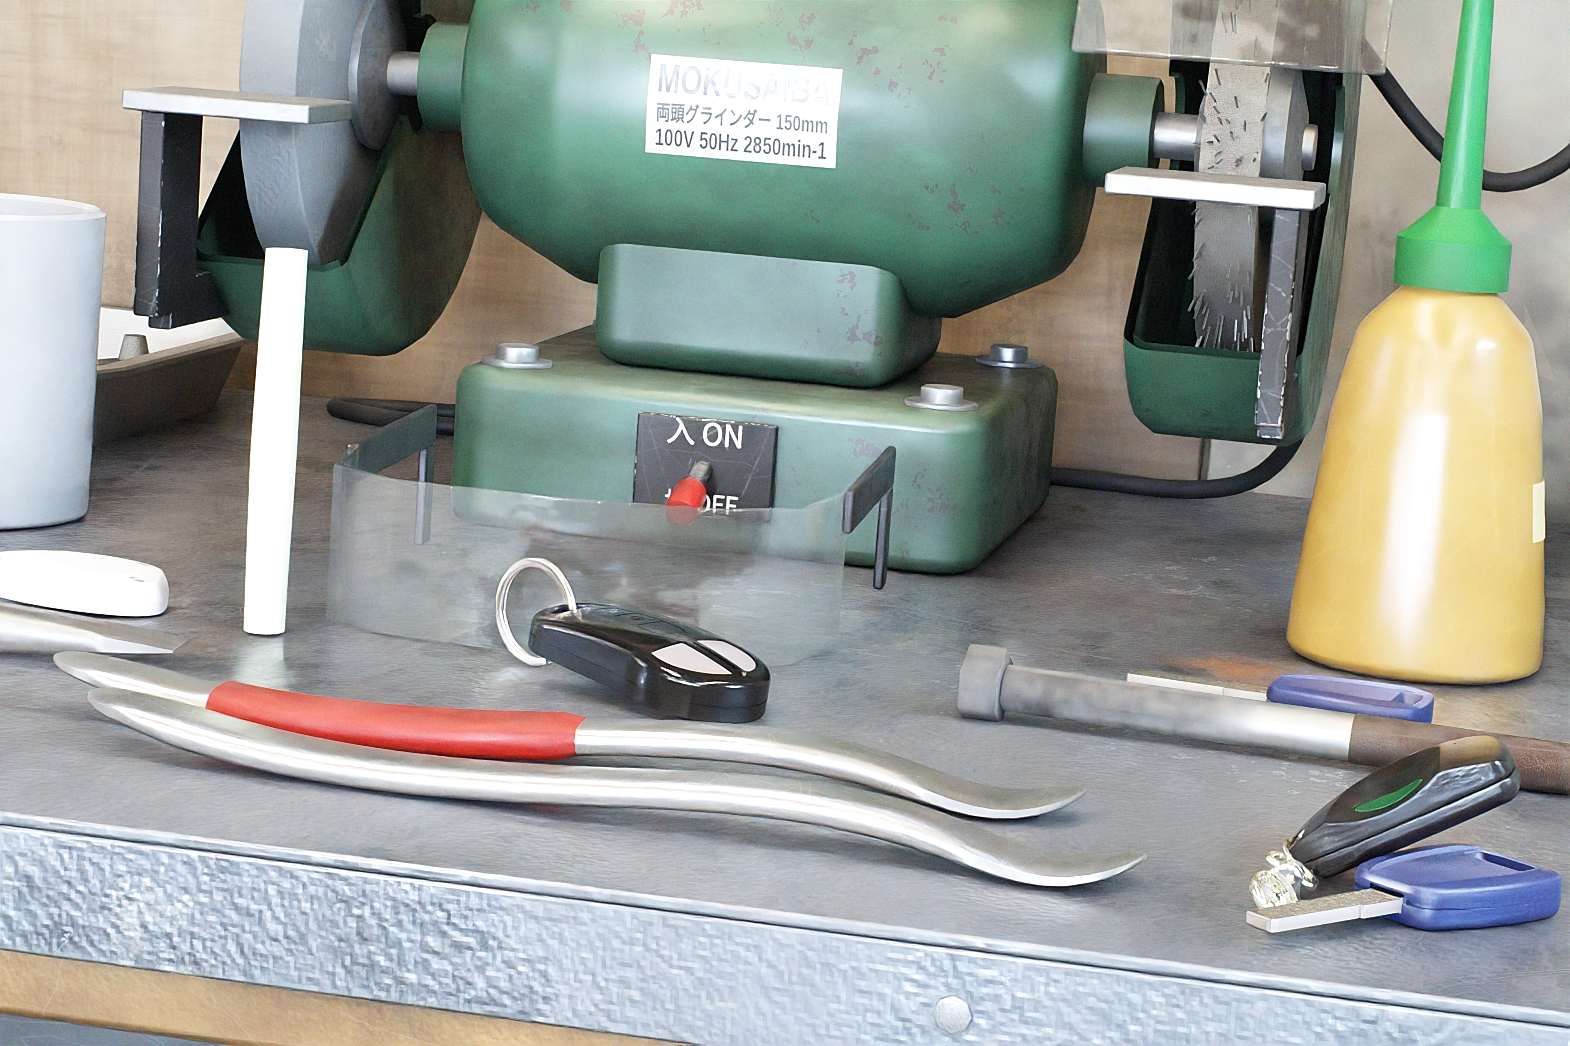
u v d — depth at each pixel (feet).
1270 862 2.490
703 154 3.684
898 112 3.631
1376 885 2.463
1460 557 3.254
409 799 2.592
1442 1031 2.284
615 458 3.691
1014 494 3.854
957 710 3.022
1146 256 3.725
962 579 3.640
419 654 3.091
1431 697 3.067
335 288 3.782
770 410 3.651
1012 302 4.426
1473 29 3.271
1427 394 3.252
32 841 2.477
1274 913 2.376
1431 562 3.254
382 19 3.922
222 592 3.300
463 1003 2.426
